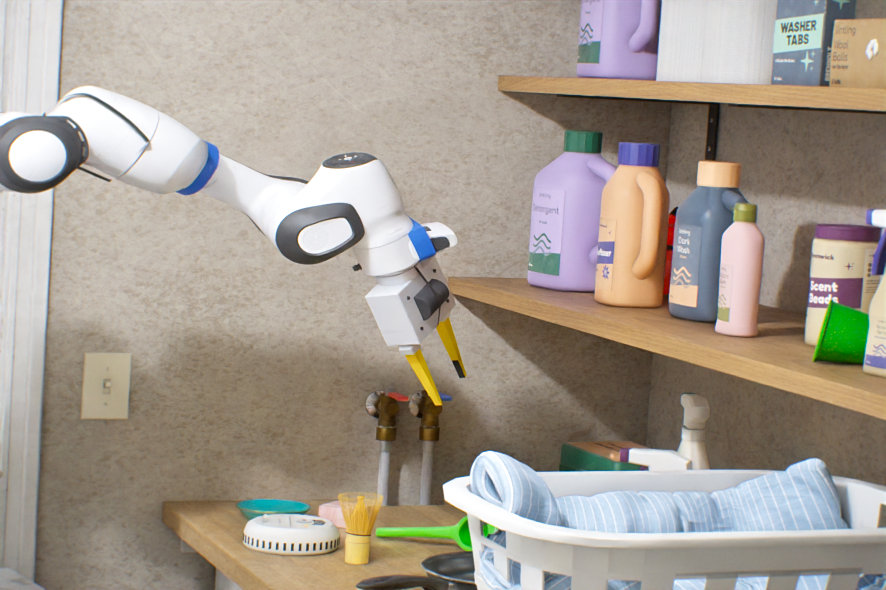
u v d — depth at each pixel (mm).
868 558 2344
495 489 2465
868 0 3180
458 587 2933
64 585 3508
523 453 3735
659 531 2549
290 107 3538
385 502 3621
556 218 3472
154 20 3453
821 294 2853
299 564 3132
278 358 3579
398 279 3061
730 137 3554
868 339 2601
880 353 2580
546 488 2463
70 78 3421
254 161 3529
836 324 2662
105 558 3525
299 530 3193
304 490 3618
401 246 3033
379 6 3567
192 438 3548
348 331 3612
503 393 3711
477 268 3671
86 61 3426
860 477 3165
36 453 3454
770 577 2310
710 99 2947
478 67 3632
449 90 3620
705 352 2805
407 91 3598
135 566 3542
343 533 3363
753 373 2689
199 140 2935
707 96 2955
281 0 3514
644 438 3804
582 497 2564
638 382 3788
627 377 3781
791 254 3364
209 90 3493
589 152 3492
